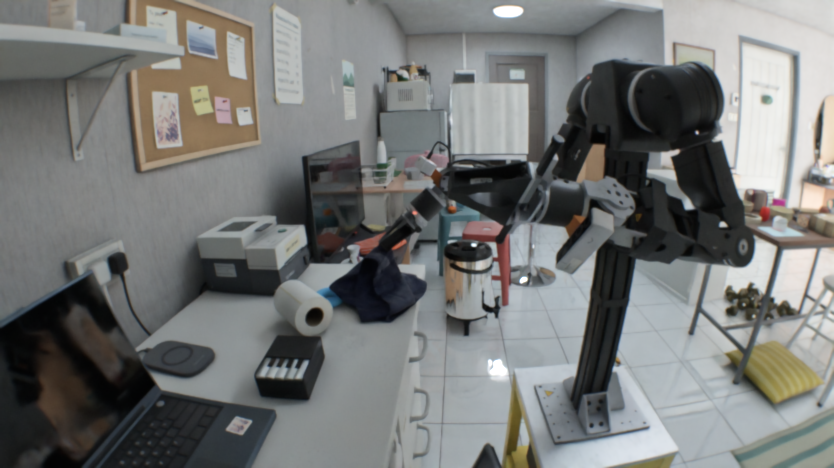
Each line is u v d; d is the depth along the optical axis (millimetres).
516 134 3795
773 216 1287
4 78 302
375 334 676
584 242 371
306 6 1497
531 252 2566
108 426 350
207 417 429
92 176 525
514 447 1025
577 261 397
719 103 390
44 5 349
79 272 467
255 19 1081
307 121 1617
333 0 1857
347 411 482
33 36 237
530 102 5125
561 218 400
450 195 399
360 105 2568
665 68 408
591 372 721
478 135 3822
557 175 746
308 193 1232
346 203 1654
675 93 391
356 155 1819
